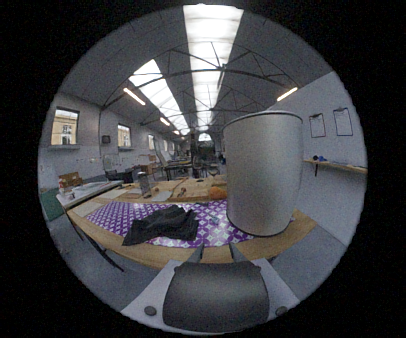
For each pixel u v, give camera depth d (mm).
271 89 3595
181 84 4759
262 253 119
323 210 435
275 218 144
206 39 1515
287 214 138
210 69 2110
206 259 137
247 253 132
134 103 3815
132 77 2188
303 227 125
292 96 696
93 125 2004
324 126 380
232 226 229
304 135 743
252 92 4872
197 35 1252
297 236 113
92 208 271
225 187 558
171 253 152
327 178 438
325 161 435
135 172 4653
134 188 663
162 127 9208
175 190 593
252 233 177
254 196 166
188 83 4995
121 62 1098
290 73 1648
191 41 1605
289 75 1803
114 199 437
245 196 184
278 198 136
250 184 170
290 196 129
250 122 142
